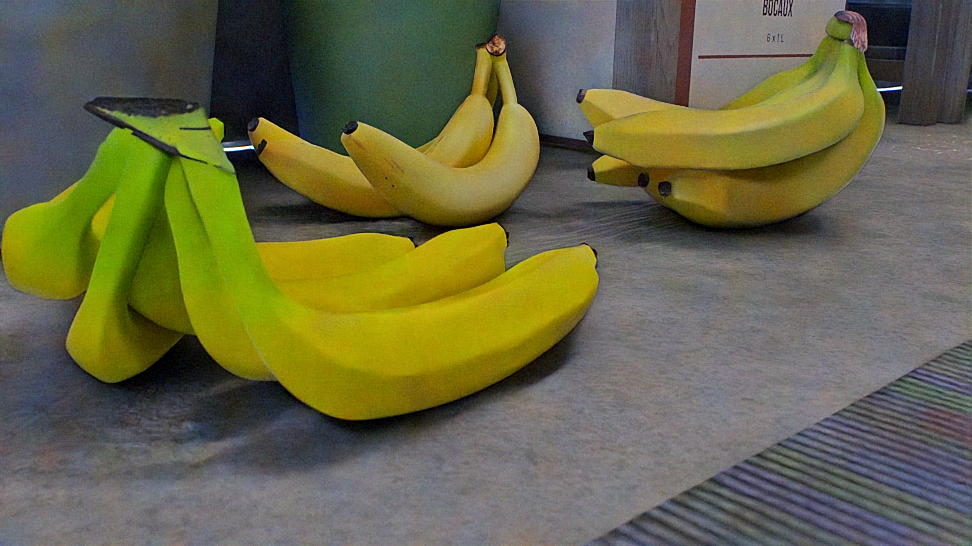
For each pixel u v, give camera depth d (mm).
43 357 368
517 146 624
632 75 816
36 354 371
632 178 672
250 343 300
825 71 580
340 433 310
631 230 611
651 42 797
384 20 715
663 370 372
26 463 283
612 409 334
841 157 596
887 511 255
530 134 633
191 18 563
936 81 1276
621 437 312
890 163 933
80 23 501
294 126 958
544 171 827
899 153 1007
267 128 609
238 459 290
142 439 302
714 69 933
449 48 740
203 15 578
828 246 582
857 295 480
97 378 349
